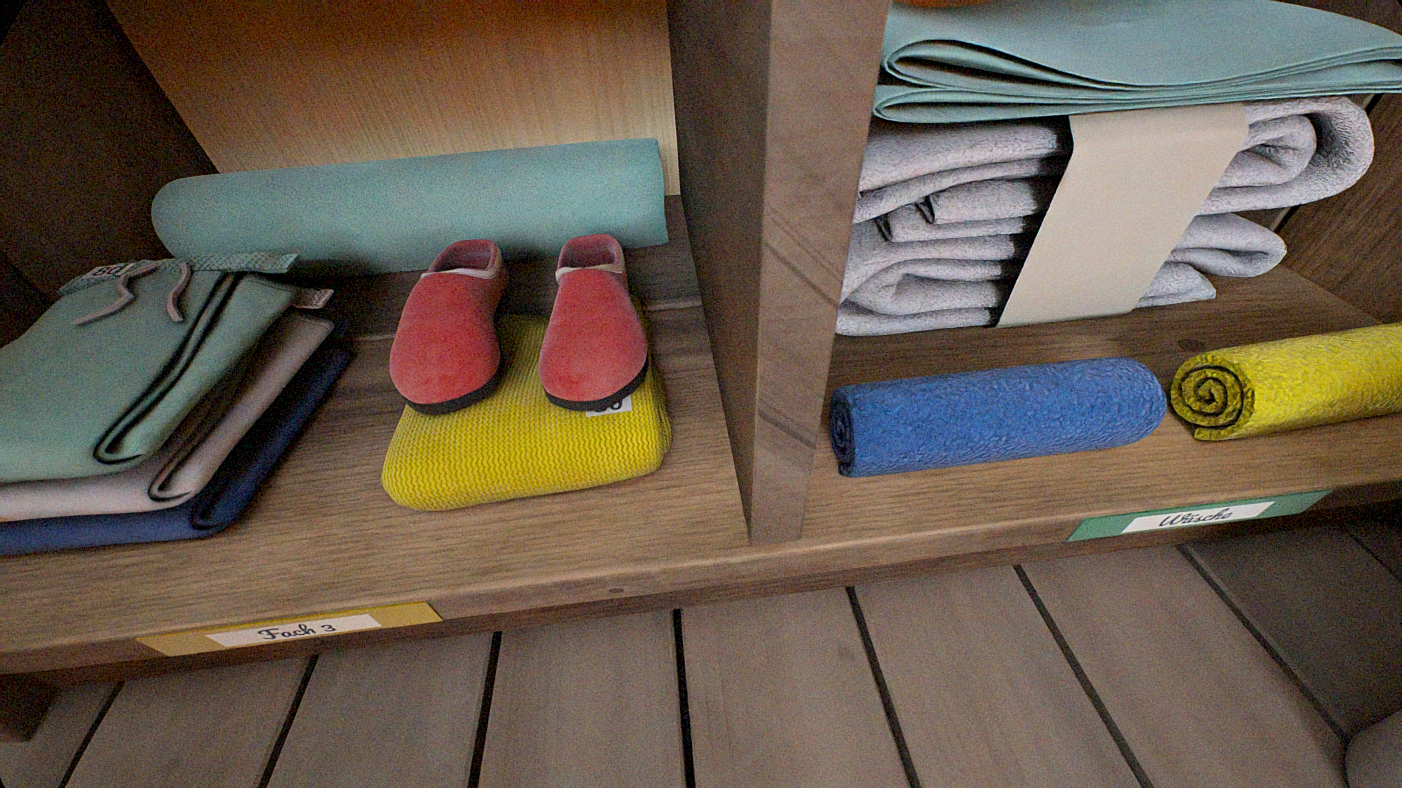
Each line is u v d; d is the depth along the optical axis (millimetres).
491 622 309
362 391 332
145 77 402
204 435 259
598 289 262
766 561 243
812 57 106
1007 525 246
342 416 316
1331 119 288
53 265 327
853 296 340
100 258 356
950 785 257
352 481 280
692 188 352
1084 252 302
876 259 312
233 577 242
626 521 255
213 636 231
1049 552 328
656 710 286
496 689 297
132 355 250
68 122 343
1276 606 312
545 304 393
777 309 149
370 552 249
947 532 245
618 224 410
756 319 157
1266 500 254
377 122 447
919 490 261
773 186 124
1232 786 254
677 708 287
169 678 309
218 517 252
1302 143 298
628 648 310
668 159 497
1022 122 288
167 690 304
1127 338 337
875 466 247
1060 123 284
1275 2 309
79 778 274
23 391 229
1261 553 336
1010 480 263
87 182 352
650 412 256
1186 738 268
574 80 442
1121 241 300
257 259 308
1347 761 253
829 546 242
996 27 356
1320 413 254
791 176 123
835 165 122
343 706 294
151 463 235
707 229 279
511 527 255
